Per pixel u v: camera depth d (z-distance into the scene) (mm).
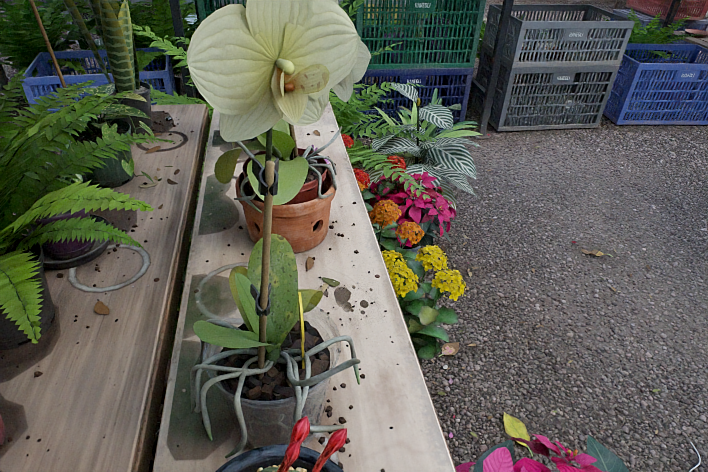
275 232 726
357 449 502
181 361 585
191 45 186
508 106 2552
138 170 956
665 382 1330
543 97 2798
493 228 1901
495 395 1277
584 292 1617
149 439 535
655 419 1235
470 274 1660
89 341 605
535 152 2453
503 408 1246
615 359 1390
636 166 2368
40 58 2332
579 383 1313
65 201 477
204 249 761
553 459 809
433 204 1580
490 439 1175
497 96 2613
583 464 774
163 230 798
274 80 209
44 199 507
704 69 2605
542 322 1490
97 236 552
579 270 1709
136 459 495
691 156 2481
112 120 865
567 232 1895
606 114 2852
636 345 1428
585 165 2364
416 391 562
